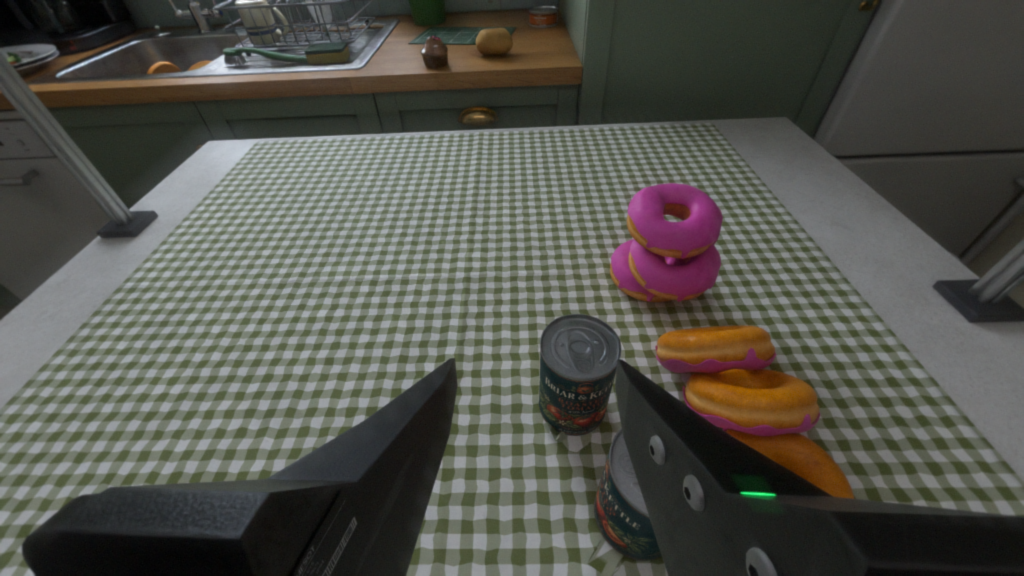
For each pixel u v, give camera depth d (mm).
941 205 1128
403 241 617
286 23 1103
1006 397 399
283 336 494
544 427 397
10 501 369
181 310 533
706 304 501
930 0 800
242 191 744
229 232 654
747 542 61
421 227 641
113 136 1082
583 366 328
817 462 326
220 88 969
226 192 744
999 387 407
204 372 461
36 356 489
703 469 72
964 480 347
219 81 967
